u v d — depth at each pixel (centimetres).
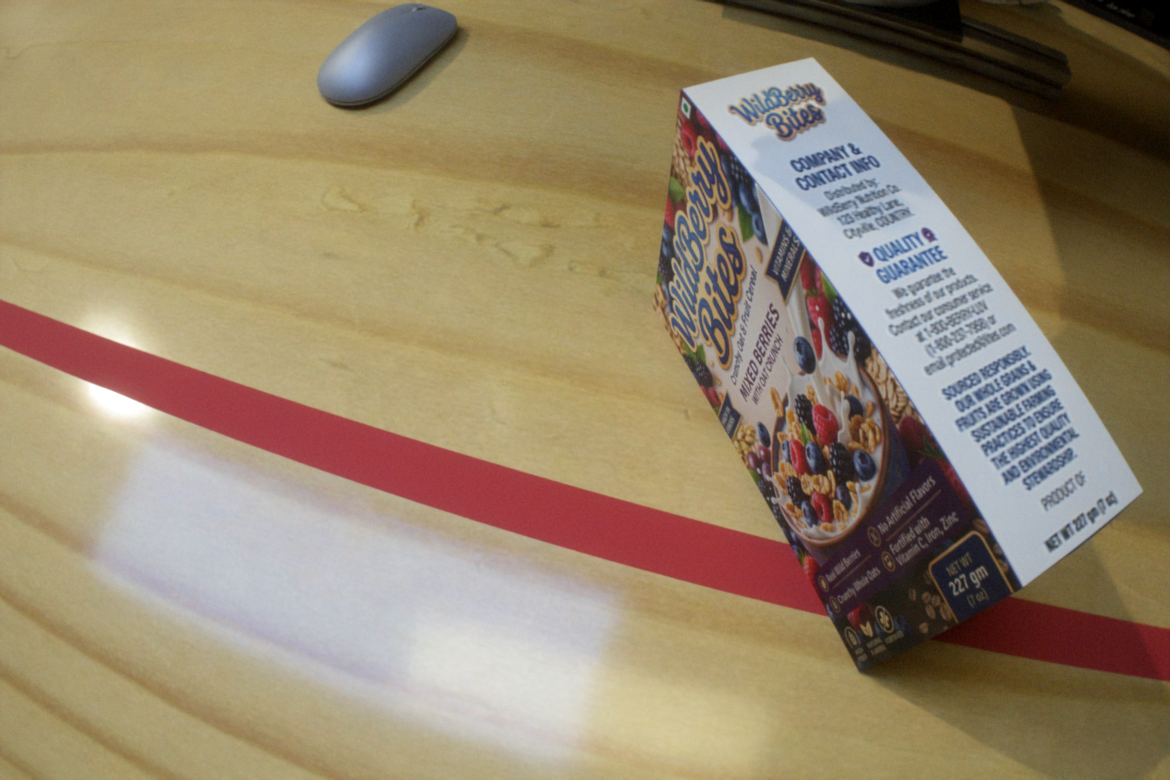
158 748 28.6
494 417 36.5
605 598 32.4
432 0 52.5
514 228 41.8
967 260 23.5
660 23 50.8
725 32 50.4
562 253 41.0
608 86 47.4
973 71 49.5
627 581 32.8
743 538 33.6
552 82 47.6
